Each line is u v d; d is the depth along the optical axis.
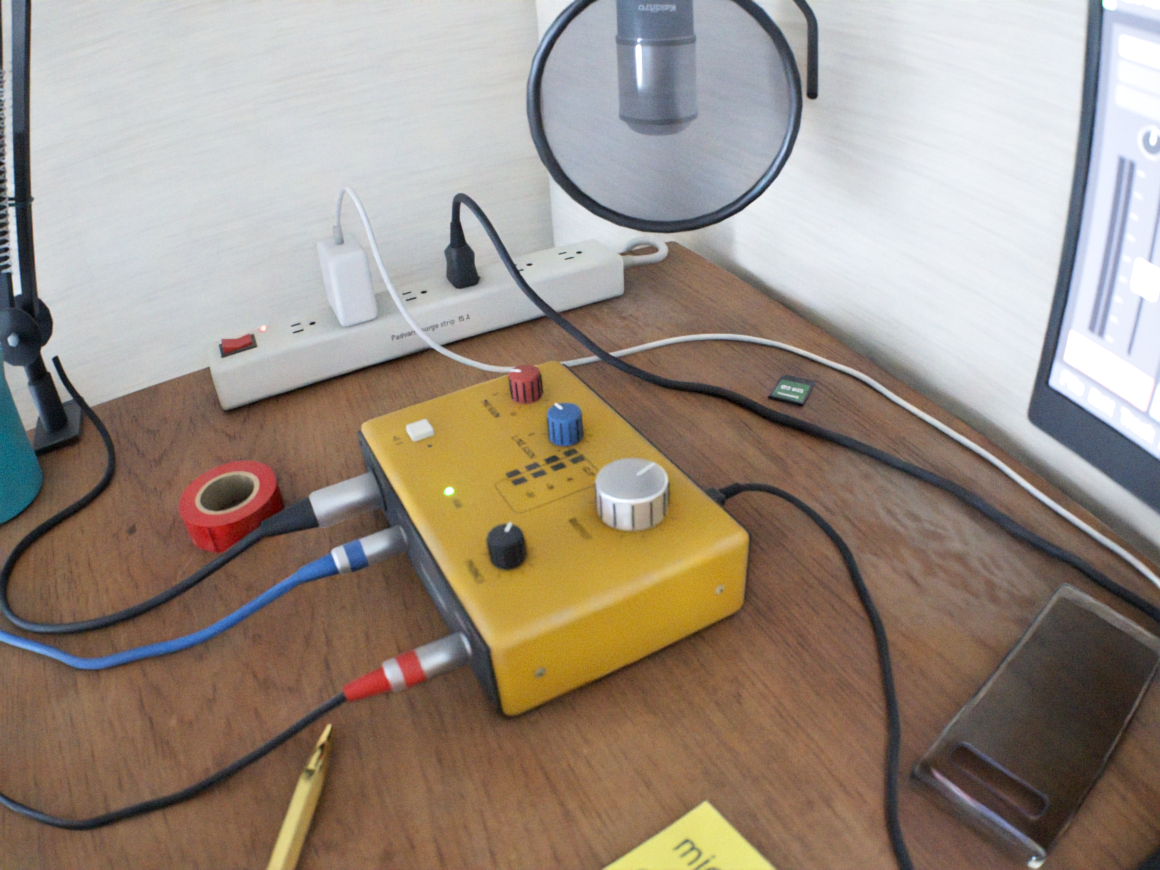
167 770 0.322
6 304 0.491
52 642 0.384
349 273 0.557
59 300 0.827
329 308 0.610
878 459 0.481
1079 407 0.277
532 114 0.444
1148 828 0.263
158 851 0.287
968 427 0.507
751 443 0.505
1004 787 0.296
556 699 0.356
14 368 0.832
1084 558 0.400
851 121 0.545
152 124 0.788
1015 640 0.361
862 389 0.549
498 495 0.391
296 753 0.333
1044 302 0.445
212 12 0.756
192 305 0.918
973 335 0.509
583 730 0.342
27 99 0.423
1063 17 0.353
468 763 0.330
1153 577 0.377
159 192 0.832
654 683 0.361
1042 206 0.422
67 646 0.382
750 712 0.344
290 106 0.858
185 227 0.868
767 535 0.436
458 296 0.611
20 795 0.301
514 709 0.340
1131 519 0.423
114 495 0.493
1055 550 0.400
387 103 0.911
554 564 0.351
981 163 0.453
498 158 1.013
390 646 0.385
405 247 1.016
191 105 0.800
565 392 0.463
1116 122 0.220
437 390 0.575
